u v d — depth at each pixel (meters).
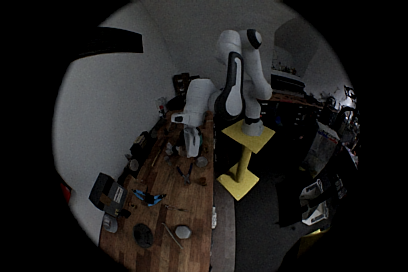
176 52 1.319
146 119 0.913
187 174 0.486
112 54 0.282
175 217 0.298
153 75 0.955
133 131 0.715
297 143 1.490
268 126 1.771
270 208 0.772
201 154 0.593
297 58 1.162
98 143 0.340
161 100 1.080
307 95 1.613
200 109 0.332
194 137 0.311
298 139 1.562
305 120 1.627
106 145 0.411
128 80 0.574
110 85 0.392
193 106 0.323
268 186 1.026
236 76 0.252
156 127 0.898
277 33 0.738
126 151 0.610
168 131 0.863
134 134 0.727
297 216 0.502
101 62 0.220
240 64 0.246
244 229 0.656
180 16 0.566
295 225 0.417
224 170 1.396
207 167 0.510
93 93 0.256
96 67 0.198
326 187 0.491
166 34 0.877
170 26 0.731
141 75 0.736
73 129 0.136
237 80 0.256
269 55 1.204
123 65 0.454
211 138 0.706
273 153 1.460
